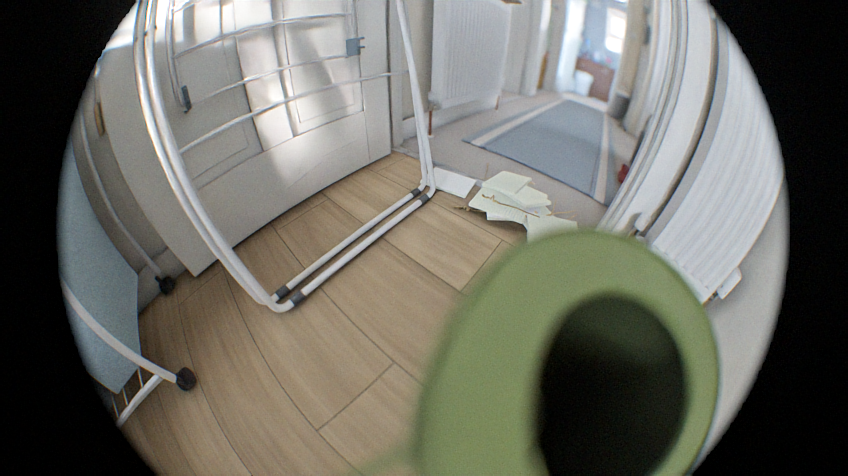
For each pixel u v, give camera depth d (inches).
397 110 31.48
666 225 10.84
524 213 22.22
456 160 33.14
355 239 21.25
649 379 4.66
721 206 6.21
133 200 9.71
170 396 7.25
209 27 7.50
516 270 5.10
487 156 34.59
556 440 7.61
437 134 40.34
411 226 23.09
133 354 4.09
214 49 9.29
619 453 3.29
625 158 42.09
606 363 7.29
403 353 14.29
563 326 8.91
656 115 10.60
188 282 16.20
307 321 15.48
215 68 10.46
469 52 33.01
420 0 23.46
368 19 18.41
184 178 7.74
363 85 23.70
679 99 7.38
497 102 52.80
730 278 6.32
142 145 7.70
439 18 25.44
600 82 113.50
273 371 12.23
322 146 24.02
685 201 8.93
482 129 42.50
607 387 6.78
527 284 4.83
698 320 3.23
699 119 6.83
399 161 32.56
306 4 12.71
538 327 4.10
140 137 7.22
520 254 5.43
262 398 10.56
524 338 3.95
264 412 9.83
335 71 20.06
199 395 8.84
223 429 7.65
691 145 8.48
